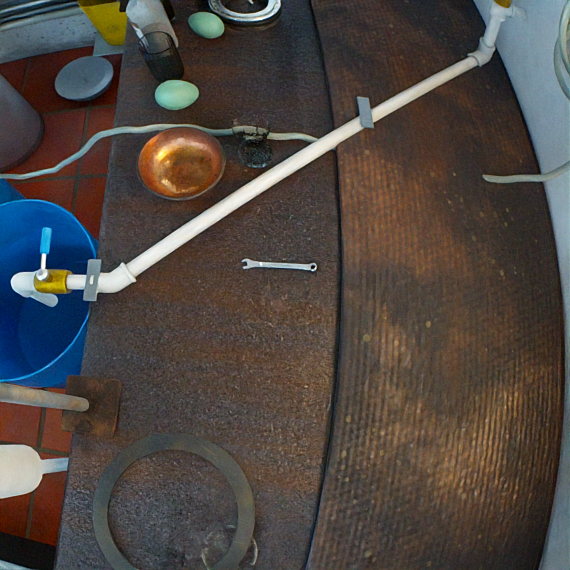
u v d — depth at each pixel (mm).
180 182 757
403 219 589
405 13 538
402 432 591
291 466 675
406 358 591
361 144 612
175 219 761
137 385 777
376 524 599
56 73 1738
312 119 661
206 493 725
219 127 731
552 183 433
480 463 531
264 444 693
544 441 477
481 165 515
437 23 508
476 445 536
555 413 468
